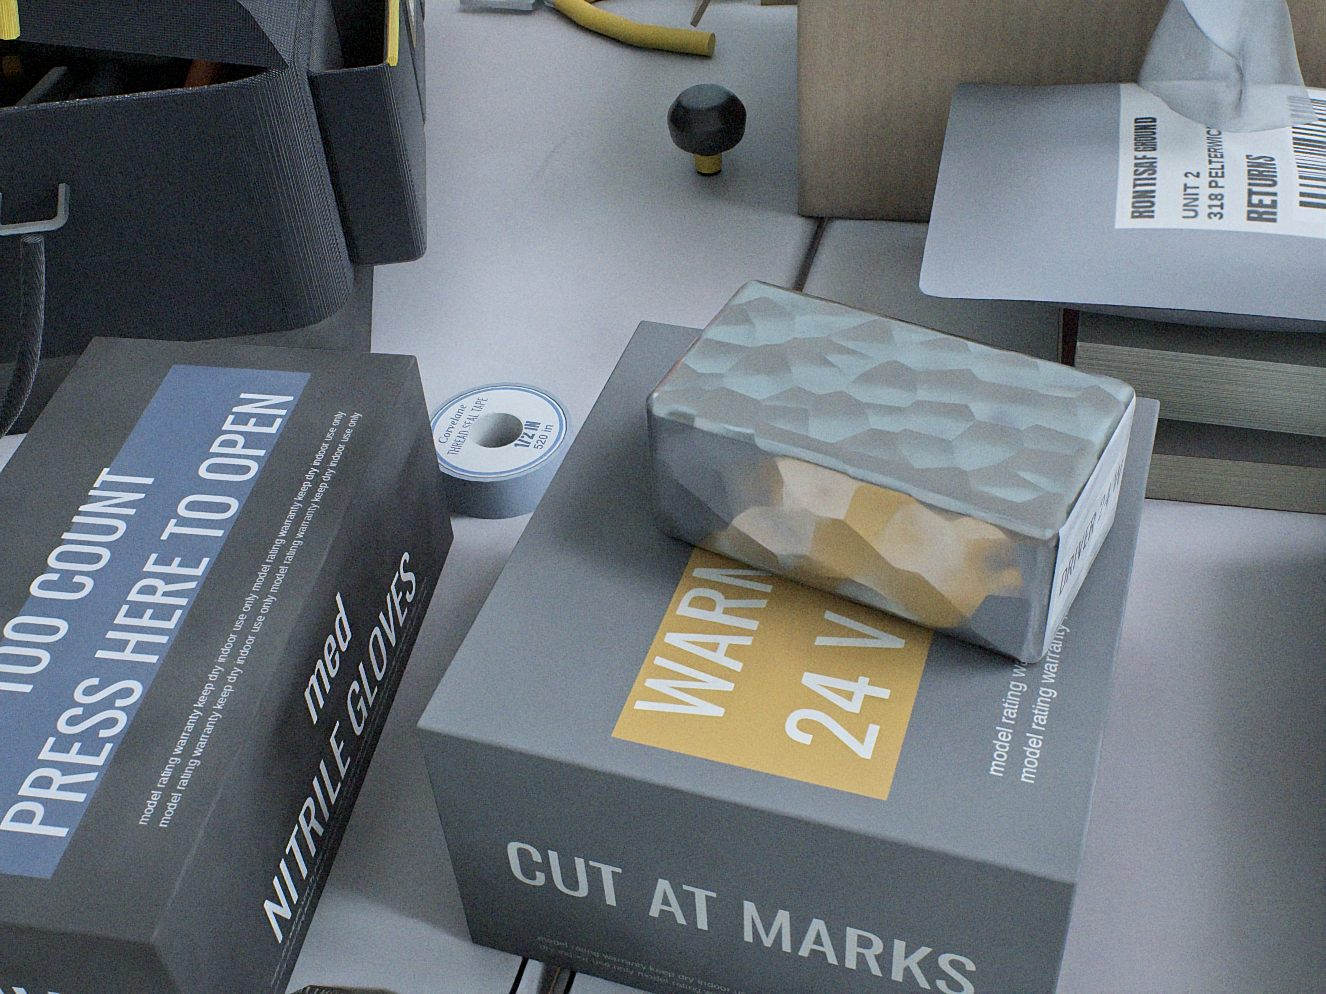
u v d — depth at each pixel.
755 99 0.798
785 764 0.373
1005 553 0.366
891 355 0.402
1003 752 0.372
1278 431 0.562
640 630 0.407
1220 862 0.461
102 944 0.370
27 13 0.529
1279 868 0.458
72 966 0.381
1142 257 0.530
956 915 0.368
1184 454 0.556
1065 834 0.354
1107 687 0.384
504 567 0.426
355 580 0.480
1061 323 0.630
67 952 0.376
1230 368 0.549
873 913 0.378
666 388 0.398
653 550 0.427
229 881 0.405
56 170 0.562
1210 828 0.470
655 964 0.430
